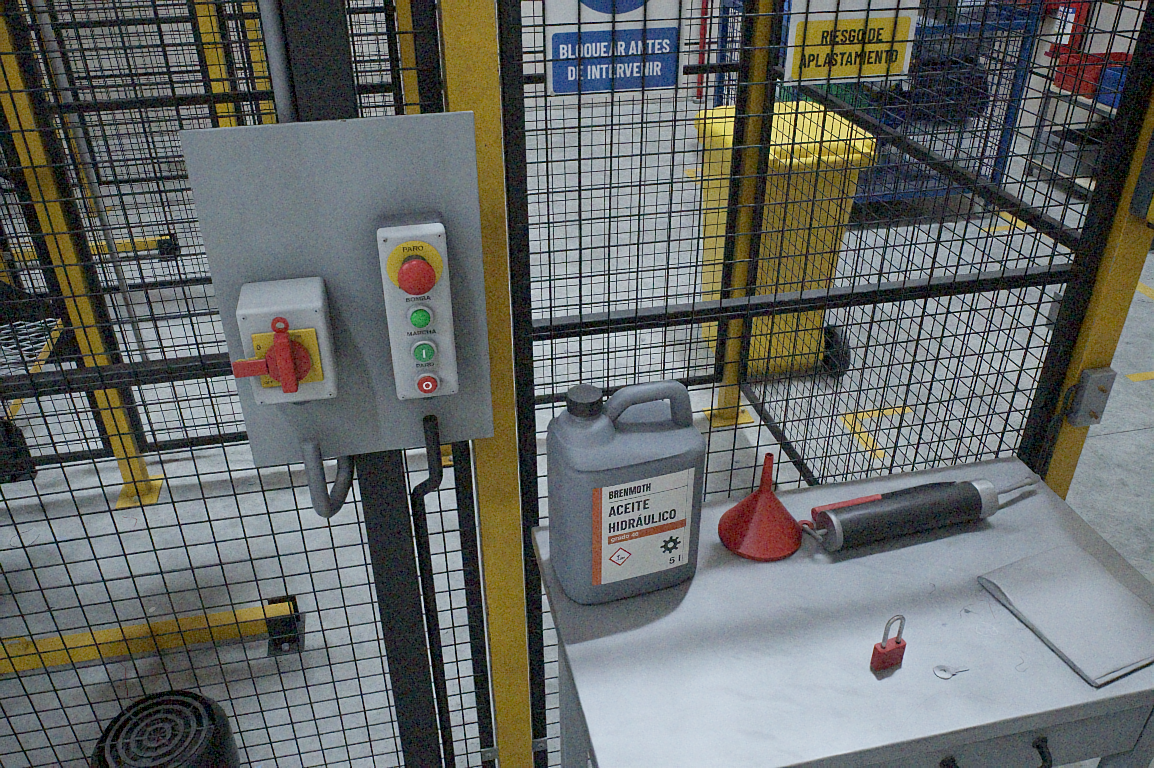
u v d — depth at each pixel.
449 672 2.265
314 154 0.968
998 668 1.118
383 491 1.211
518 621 1.487
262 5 0.912
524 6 6.299
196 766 1.208
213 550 2.652
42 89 0.968
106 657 2.255
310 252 1.021
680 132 6.193
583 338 3.727
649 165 5.600
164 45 0.973
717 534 1.334
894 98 4.718
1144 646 1.132
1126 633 1.150
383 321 1.082
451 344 1.052
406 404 1.145
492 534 1.385
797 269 3.223
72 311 2.521
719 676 1.112
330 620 2.416
